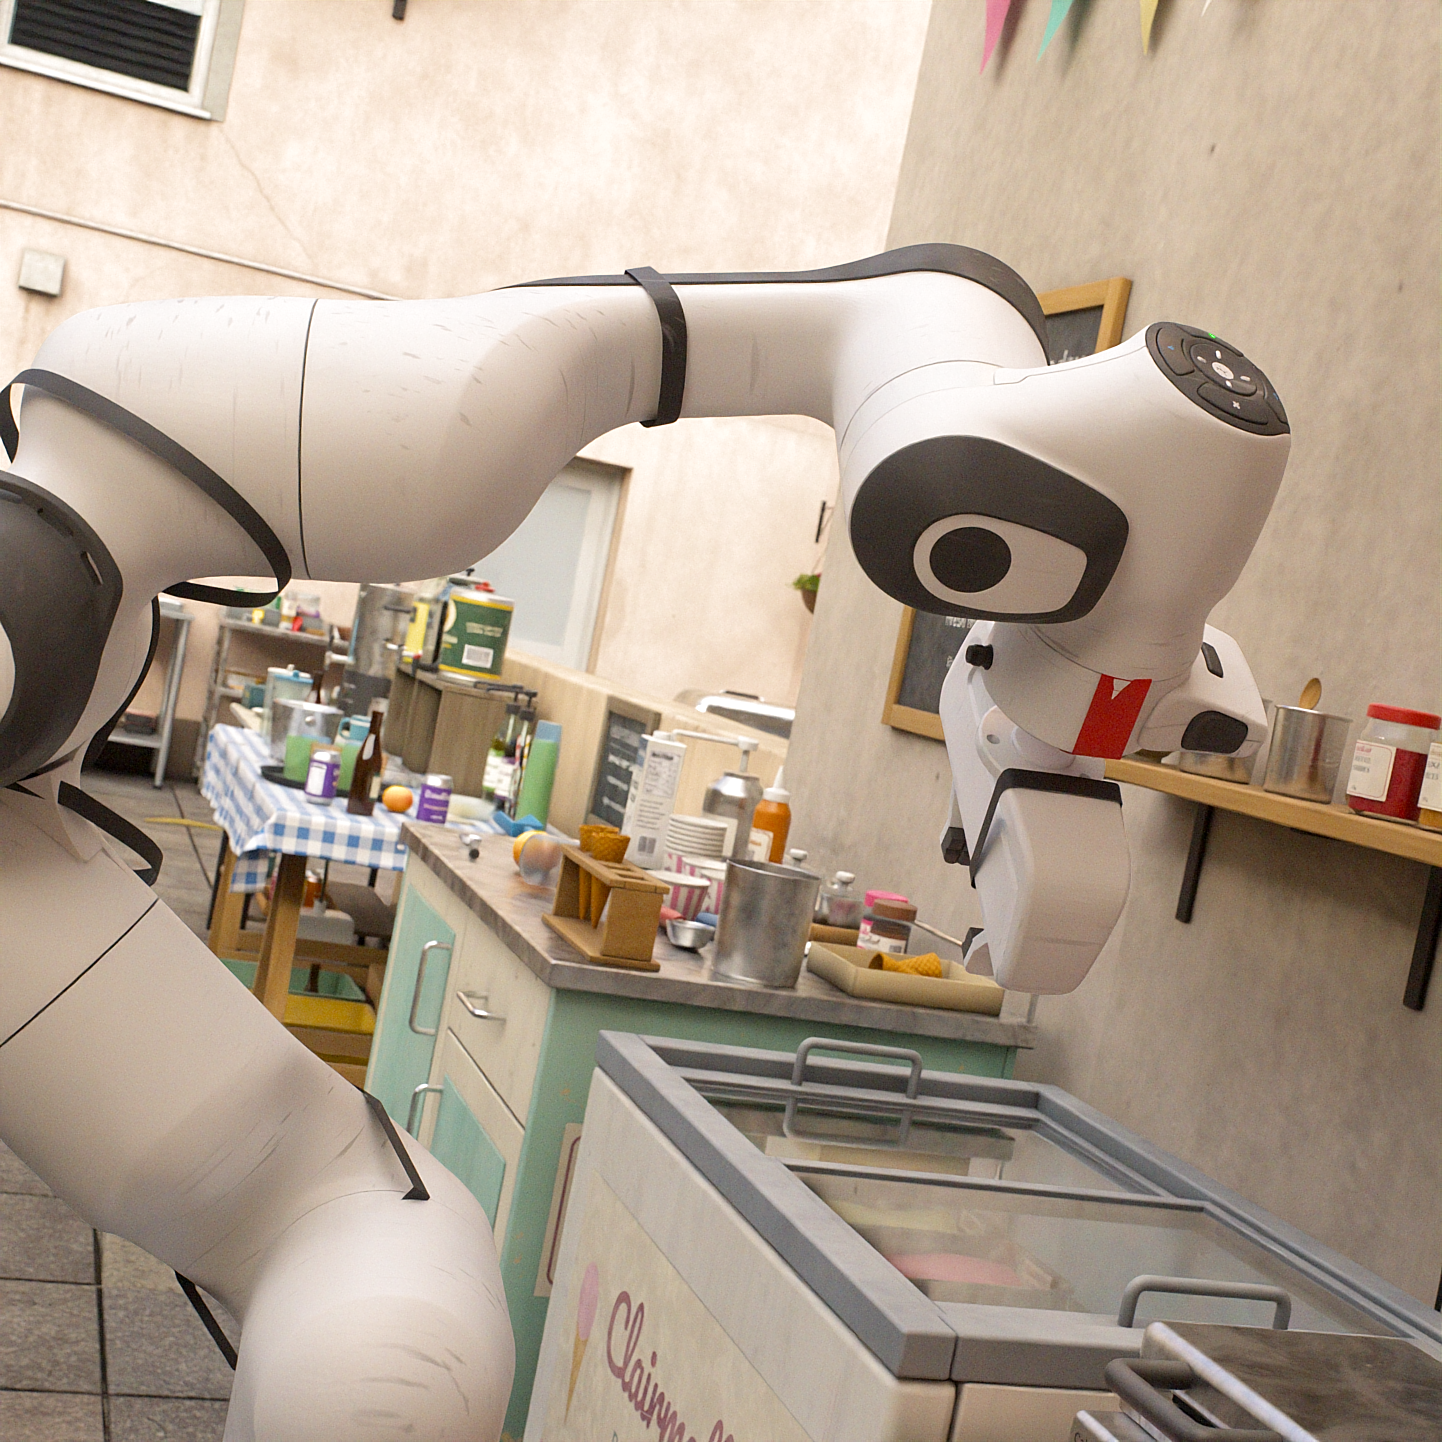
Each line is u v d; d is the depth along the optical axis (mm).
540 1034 2380
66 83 10286
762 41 11476
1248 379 853
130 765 10776
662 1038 2328
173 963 849
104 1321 3447
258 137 10627
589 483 11696
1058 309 2940
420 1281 818
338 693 6871
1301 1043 2159
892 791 3262
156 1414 3126
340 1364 788
